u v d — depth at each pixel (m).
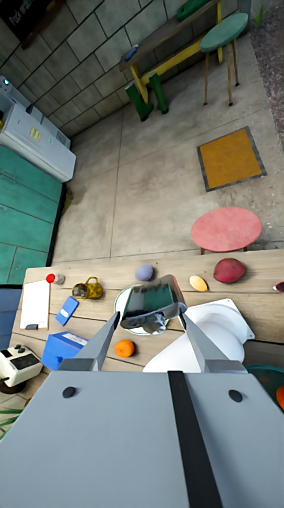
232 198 1.240
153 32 1.603
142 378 0.093
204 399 0.080
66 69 1.913
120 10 1.502
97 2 1.462
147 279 0.535
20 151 1.874
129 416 0.073
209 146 1.447
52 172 2.206
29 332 0.781
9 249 1.639
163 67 1.775
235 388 0.085
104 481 0.053
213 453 0.060
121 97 2.184
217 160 1.374
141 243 1.514
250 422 0.070
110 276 0.647
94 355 0.123
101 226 1.827
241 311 0.420
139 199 1.674
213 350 0.127
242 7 1.473
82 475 0.055
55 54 1.792
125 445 0.063
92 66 1.884
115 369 0.534
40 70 1.926
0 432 0.860
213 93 1.605
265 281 0.414
